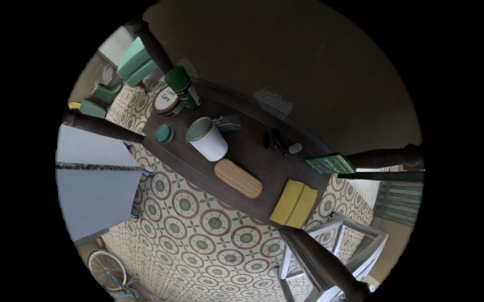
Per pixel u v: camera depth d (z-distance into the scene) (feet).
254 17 0.287
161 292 1.682
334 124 0.974
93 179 0.539
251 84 1.193
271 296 1.755
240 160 1.239
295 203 1.163
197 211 1.859
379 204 1.639
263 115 1.259
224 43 0.652
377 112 0.374
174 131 1.246
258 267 1.817
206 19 0.339
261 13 0.233
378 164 0.473
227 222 1.857
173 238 1.829
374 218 1.769
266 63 0.766
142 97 1.941
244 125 1.253
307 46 0.384
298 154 1.246
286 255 1.392
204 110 1.257
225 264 1.817
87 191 0.432
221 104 1.261
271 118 1.259
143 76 1.362
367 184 1.900
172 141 1.241
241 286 1.783
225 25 0.415
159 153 1.235
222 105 1.261
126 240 1.782
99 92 1.021
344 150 1.210
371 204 1.877
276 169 1.238
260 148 1.245
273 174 1.236
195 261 1.811
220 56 0.863
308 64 0.543
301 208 1.162
